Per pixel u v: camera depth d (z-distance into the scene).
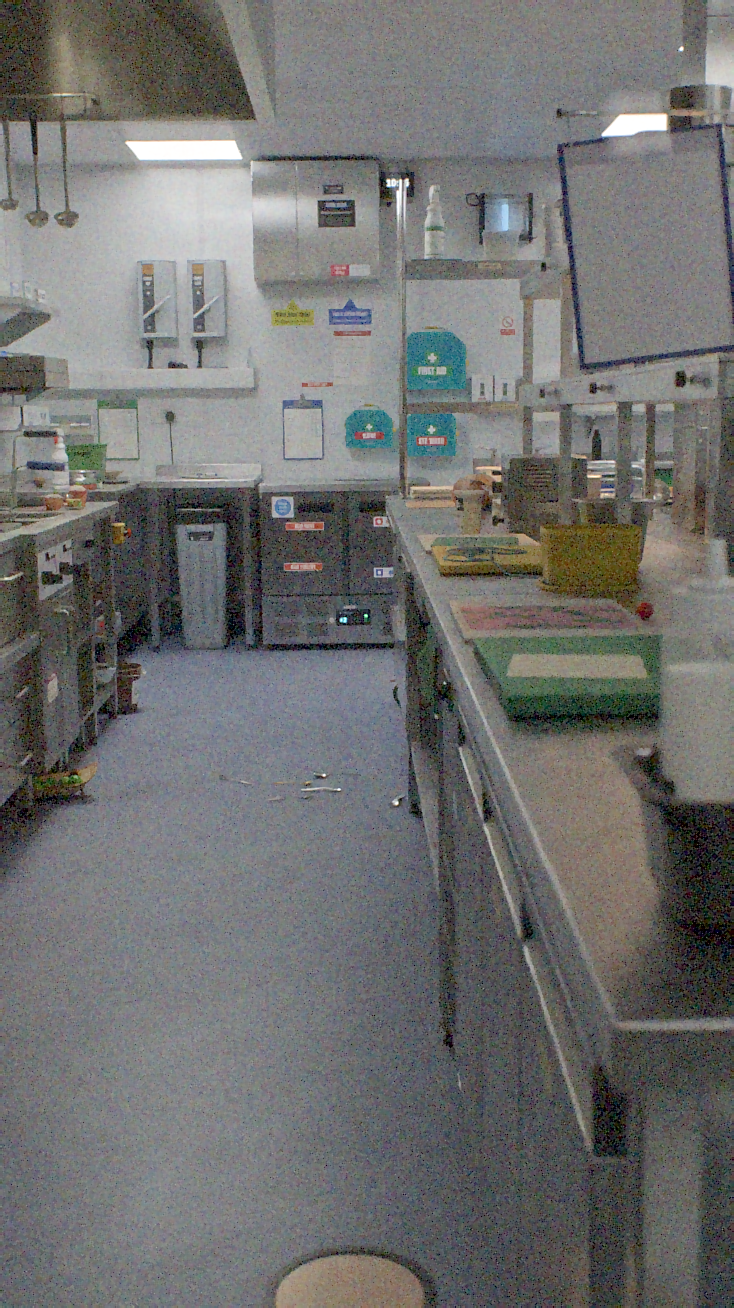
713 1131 1.106
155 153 7.965
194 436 8.522
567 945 1.060
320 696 6.713
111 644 6.206
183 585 8.020
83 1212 2.395
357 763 5.424
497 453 8.560
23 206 8.316
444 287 8.413
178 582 8.650
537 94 6.571
